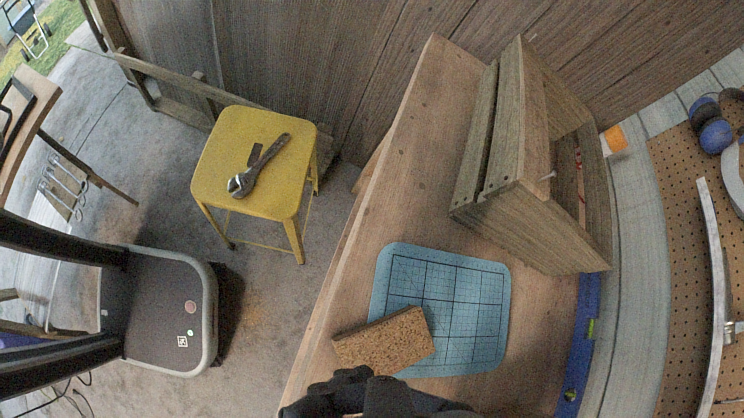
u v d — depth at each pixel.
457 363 0.292
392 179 0.341
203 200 0.467
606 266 0.273
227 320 0.920
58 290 0.542
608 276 0.423
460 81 0.466
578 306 0.412
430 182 0.361
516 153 0.243
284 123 0.578
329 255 1.163
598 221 0.329
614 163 0.497
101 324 0.500
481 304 0.330
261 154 0.538
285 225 0.568
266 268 1.048
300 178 0.555
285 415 0.080
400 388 0.065
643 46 0.277
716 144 0.152
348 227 0.978
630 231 0.400
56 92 0.239
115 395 0.542
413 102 0.398
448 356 0.291
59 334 0.381
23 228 0.155
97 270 0.707
